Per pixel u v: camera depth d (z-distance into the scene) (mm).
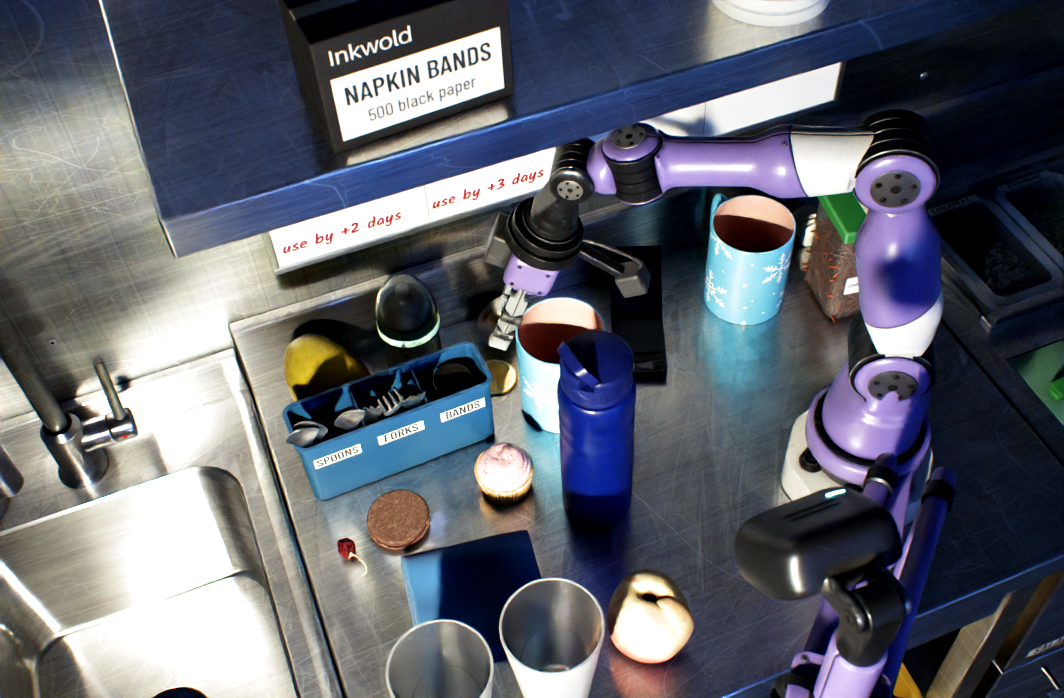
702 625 1123
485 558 1162
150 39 840
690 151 900
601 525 1183
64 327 1185
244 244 1196
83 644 1359
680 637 1063
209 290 1223
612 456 1093
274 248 1200
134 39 840
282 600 1159
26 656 1329
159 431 1301
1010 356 1318
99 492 1251
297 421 1209
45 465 1277
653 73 790
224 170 744
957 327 1348
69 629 1369
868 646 639
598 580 1158
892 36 844
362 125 743
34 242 1097
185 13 859
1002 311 1327
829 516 660
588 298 1401
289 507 1229
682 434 1268
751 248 1392
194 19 853
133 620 1376
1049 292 1343
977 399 1281
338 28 693
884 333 992
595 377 1006
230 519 1334
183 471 1266
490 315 1331
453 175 780
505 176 1250
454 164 773
